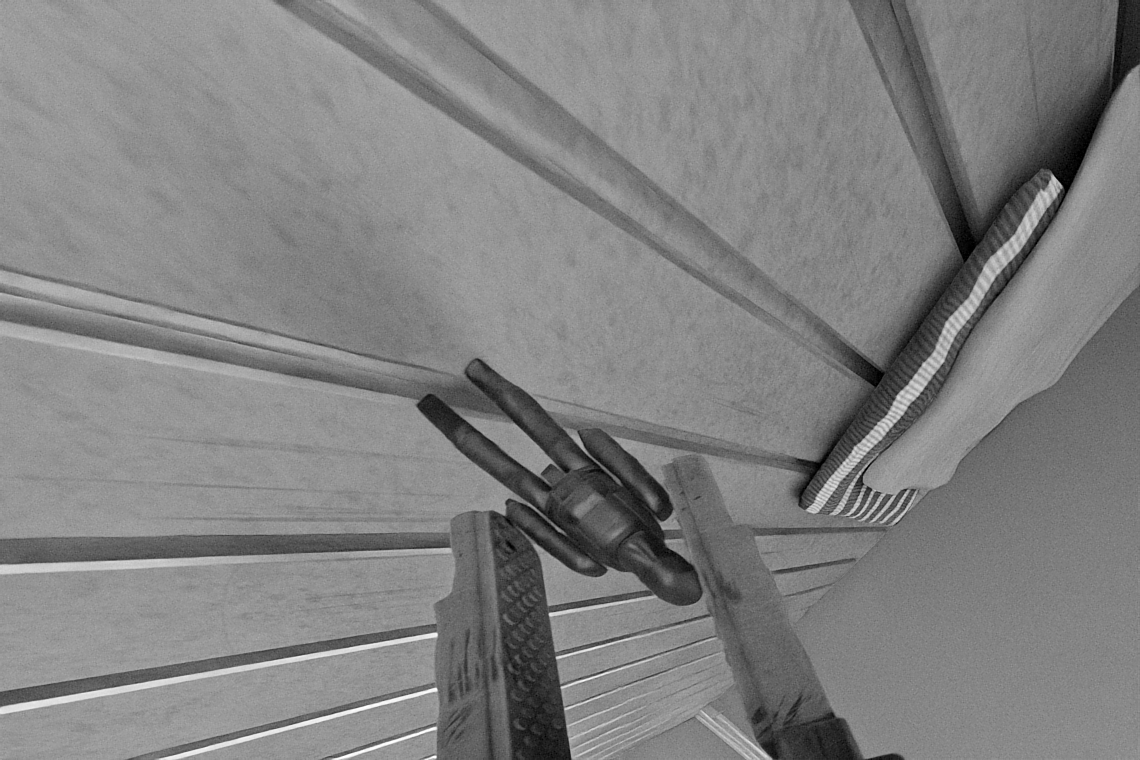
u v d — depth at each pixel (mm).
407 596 145
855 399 201
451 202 73
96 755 128
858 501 281
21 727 108
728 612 70
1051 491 375
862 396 202
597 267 94
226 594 109
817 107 92
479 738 66
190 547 99
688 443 170
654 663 385
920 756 689
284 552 110
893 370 191
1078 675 475
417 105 63
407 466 108
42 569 84
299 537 114
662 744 808
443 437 107
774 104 87
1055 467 363
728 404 155
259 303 71
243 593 111
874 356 181
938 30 93
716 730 888
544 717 77
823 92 91
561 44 66
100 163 53
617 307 104
